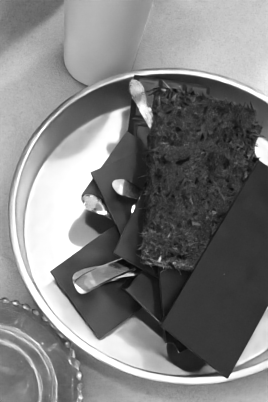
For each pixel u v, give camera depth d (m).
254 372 0.593
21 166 0.653
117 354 0.637
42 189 0.690
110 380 0.629
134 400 0.624
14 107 0.721
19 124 0.714
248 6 0.765
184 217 0.599
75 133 0.711
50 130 0.678
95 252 0.646
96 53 0.671
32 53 0.742
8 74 0.734
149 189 0.593
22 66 0.737
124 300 0.643
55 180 0.693
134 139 0.653
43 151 0.688
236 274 0.600
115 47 0.662
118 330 0.644
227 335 0.591
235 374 0.591
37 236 0.674
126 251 0.603
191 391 0.627
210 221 0.606
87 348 0.597
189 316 0.581
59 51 0.744
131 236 0.606
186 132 0.610
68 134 0.709
